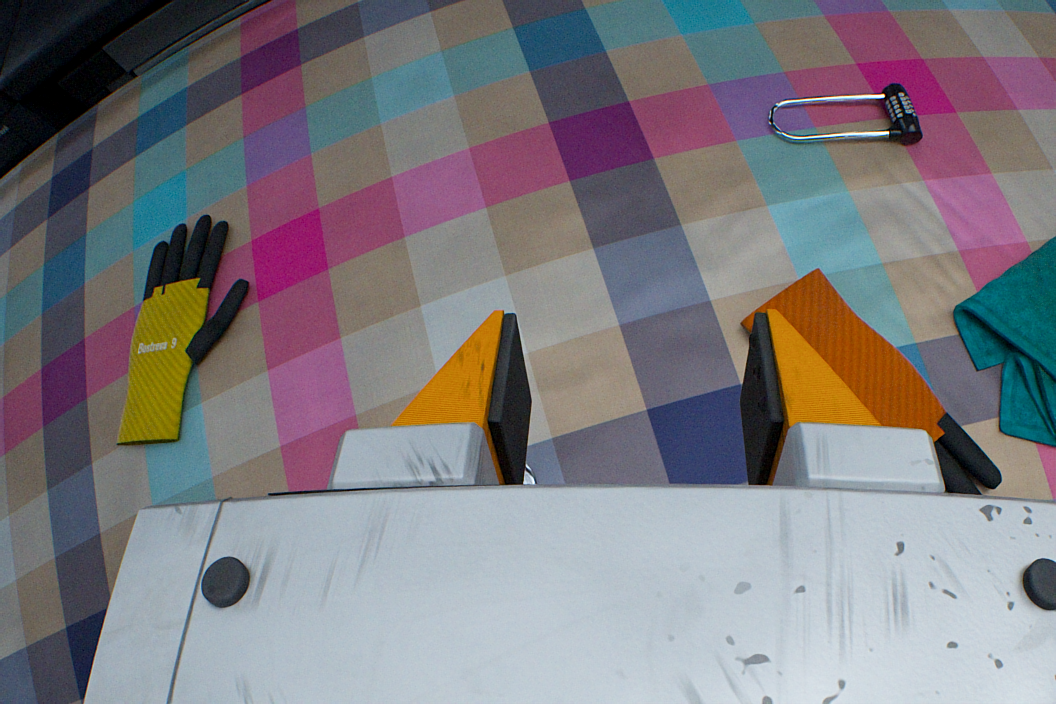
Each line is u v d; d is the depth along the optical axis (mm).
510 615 72
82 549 546
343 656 71
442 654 70
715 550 74
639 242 497
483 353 105
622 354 499
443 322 511
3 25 469
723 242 491
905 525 75
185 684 70
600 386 501
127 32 523
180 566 76
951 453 467
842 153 480
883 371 465
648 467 498
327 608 73
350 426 518
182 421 534
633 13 494
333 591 74
